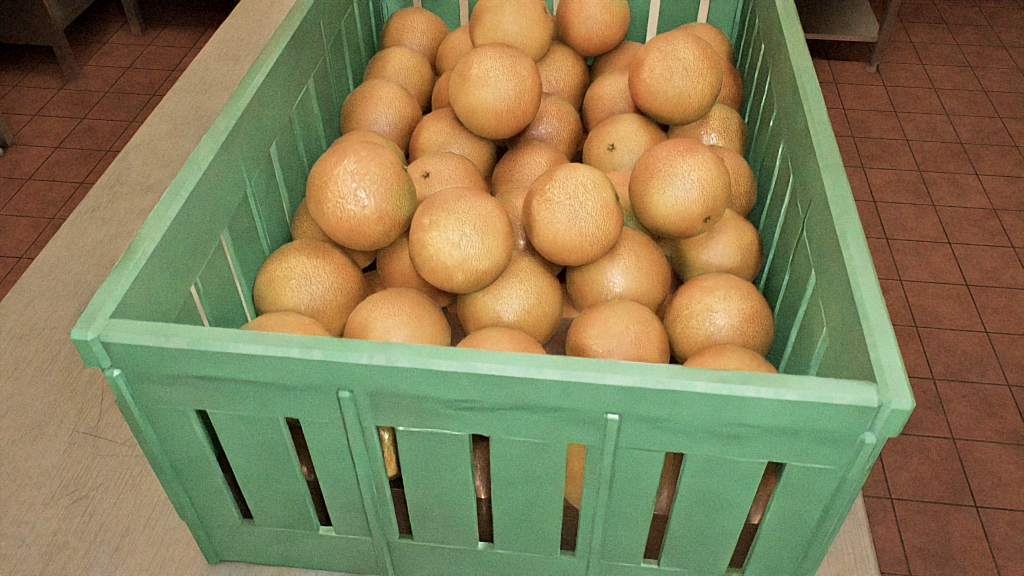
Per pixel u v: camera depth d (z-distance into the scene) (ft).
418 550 1.602
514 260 1.731
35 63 8.793
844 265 1.351
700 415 1.191
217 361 1.227
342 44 2.352
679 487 1.351
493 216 1.625
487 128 2.049
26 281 2.342
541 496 1.416
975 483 5.065
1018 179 7.313
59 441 1.946
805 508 1.353
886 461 5.178
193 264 1.552
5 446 1.936
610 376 1.164
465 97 2.015
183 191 1.475
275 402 1.307
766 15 2.227
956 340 5.921
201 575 1.705
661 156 1.751
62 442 1.944
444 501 1.463
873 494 5.007
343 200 1.671
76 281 2.342
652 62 2.055
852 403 1.138
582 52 2.409
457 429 1.304
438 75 2.555
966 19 9.541
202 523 1.620
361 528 1.565
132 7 9.030
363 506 1.506
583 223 1.651
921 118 8.030
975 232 6.788
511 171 2.063
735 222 1.865
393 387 1.224
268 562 1.709
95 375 2.092
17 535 1.771
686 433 1.247
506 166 2.080
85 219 2.542
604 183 1.691
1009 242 6.697
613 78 2.293
